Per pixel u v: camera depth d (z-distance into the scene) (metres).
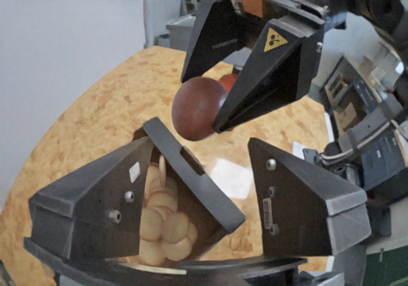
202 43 0.135
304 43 0.064
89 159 0.381
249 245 0.322
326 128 0.604
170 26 0.955
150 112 0.508
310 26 0.062
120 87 0.564
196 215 0.346
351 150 0.270
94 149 0.401
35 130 0.341
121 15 0.500
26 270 0.125
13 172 0.256
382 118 0.198
